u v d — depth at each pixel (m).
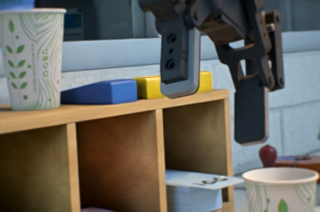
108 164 0.936
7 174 0.838
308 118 1.565
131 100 0.851
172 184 0.929
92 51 1.123
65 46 1.080
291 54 1.511
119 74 1.112
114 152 0.927
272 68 0.504
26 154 0.813
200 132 1.018
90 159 0.956
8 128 0.708
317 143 1.597
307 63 1.559
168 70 0.403
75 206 0.778
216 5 0.429
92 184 0.958
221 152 0.998
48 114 0.748
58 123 0.757
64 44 1.078
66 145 0.770
